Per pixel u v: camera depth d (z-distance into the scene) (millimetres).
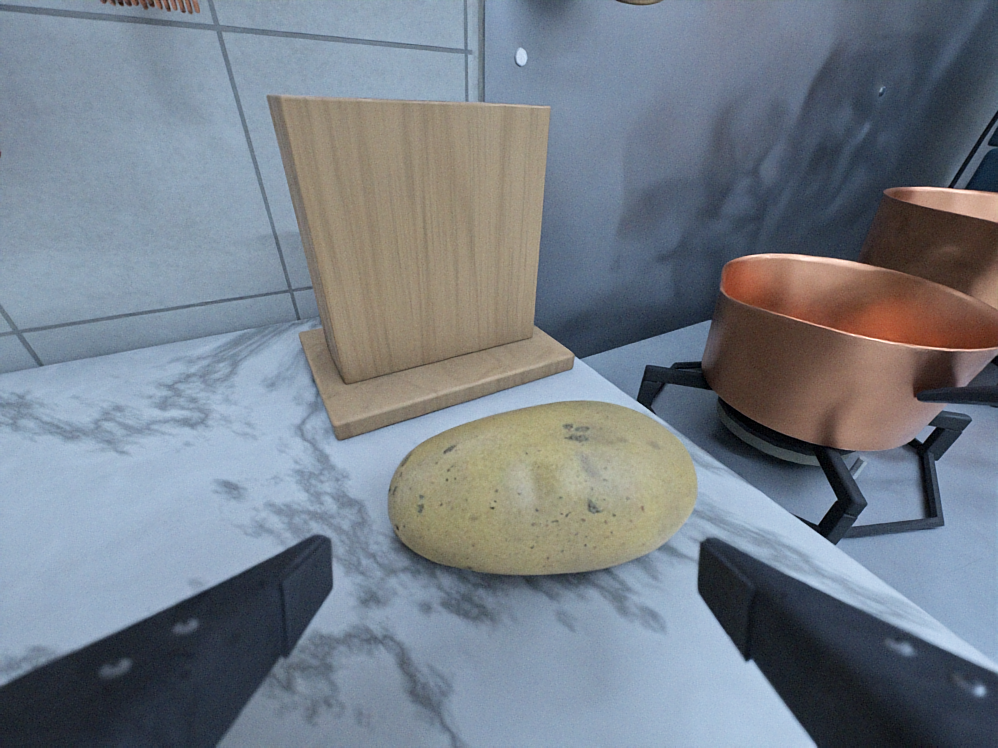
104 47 209
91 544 157
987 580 241
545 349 269
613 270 475
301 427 216
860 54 501
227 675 61
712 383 311
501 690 123
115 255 252
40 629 132
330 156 170
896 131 632
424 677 125
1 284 233
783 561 162
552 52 320
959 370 222
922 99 624
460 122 189
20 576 146
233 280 290
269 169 268
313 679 124
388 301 215
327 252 189
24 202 222
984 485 303
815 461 298
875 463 318
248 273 292
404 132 180
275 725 115
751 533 172
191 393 237
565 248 424
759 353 261
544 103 337
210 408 226
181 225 260
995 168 628
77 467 188
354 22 253
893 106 594
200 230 266
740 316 259
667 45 366
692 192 476
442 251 217
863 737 51
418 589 148
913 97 608
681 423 350
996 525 274
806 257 339
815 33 447
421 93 290
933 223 372
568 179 384
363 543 162
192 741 54
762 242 601
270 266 297
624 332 544
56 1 195
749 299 354
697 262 547
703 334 489
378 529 167
